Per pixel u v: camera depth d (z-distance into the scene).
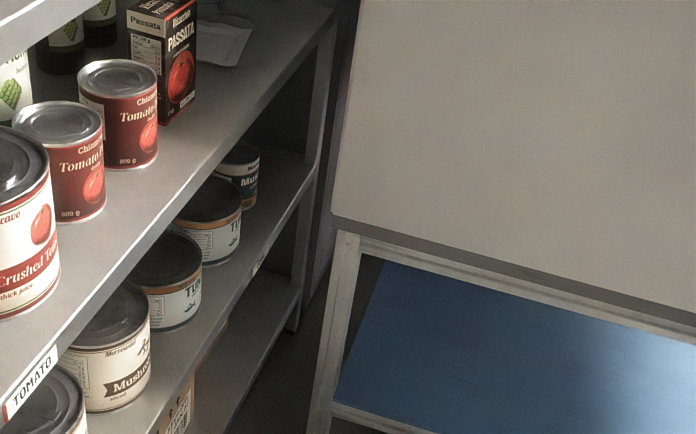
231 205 1.528
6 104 1.115
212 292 1.488
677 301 1.358
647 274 1.344
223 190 1.563
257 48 1.452
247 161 1.639
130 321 1.201
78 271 0.936
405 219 1.414
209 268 1.539
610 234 1.321
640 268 1.341
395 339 1.913
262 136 1.990
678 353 2.001
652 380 1.915
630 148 1.229
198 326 1.415
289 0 1.644
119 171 1.099
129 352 1.195
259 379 2.068
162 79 1.160
